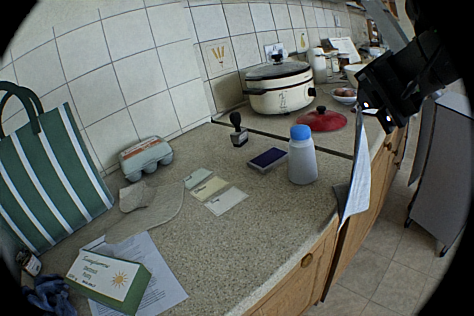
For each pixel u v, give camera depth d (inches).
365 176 11.67
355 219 23.82
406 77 5.77
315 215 13.43
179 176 21.50
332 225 19.55
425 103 30.73
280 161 19.32
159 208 17.50
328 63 40.50
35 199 13.31
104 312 9.27
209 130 30.14
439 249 31.16
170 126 29.77
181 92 29.35
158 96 27.41
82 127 22.02
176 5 24.46
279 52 38.29
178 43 26.74
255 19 33.39
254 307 14.30
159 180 21.66
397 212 47.33
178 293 10.46
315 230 12.41
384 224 46.05
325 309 33.28
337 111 26.85
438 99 26.88
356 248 35.32
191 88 30.14
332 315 31.48
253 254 12.06
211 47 30.06
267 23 35.32
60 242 15.48
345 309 31.53
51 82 17.85
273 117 29.28
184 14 25.68
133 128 26.43
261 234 13.26
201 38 28.59
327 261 23.77
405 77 5.81
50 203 14.44
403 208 47.48
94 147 23.64
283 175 17.99
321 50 36.35
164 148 23.07
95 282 9.93
